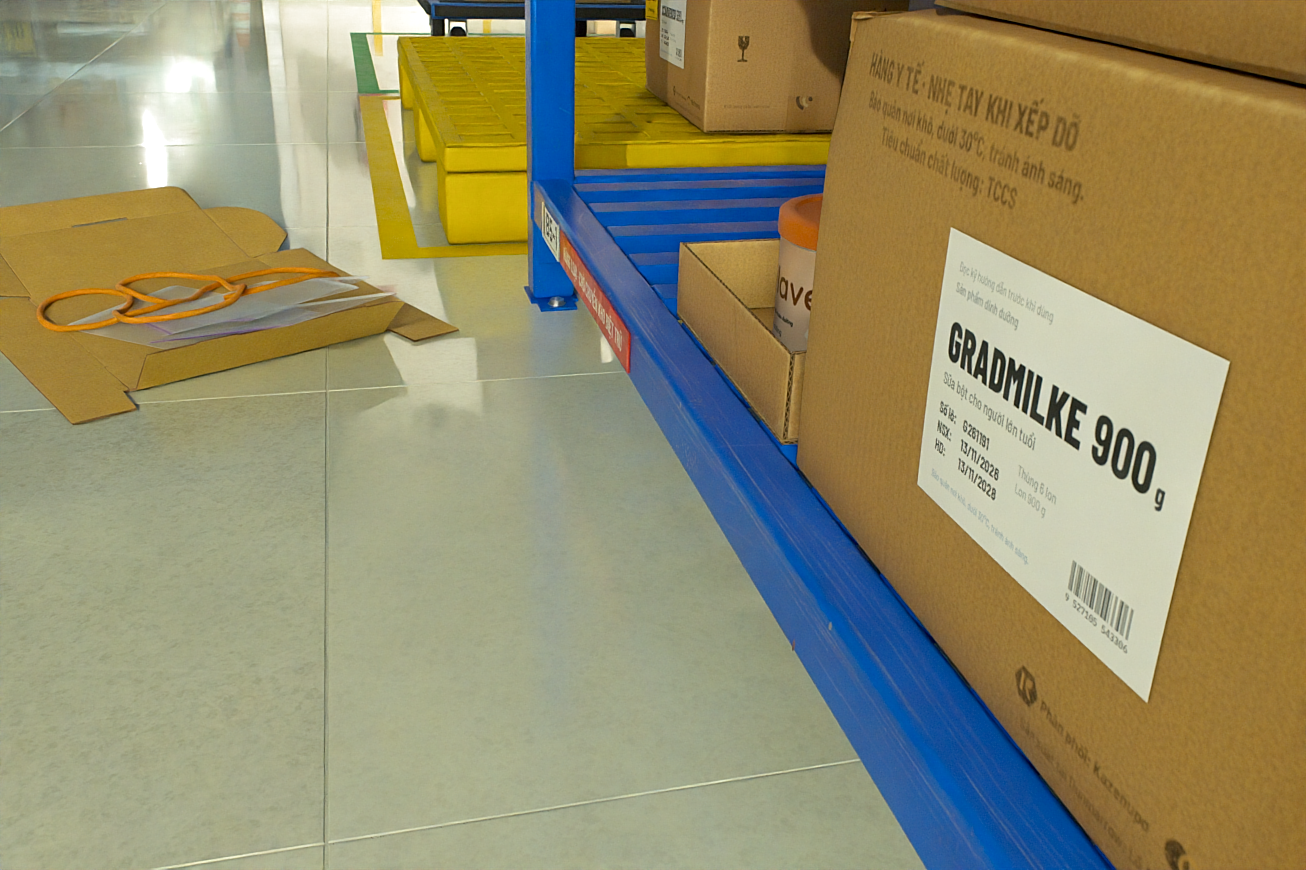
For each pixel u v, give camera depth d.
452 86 1.973
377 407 1.086
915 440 0.507
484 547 0.863
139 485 0.931
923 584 0.514
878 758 0.492
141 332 1.234
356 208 1.741
